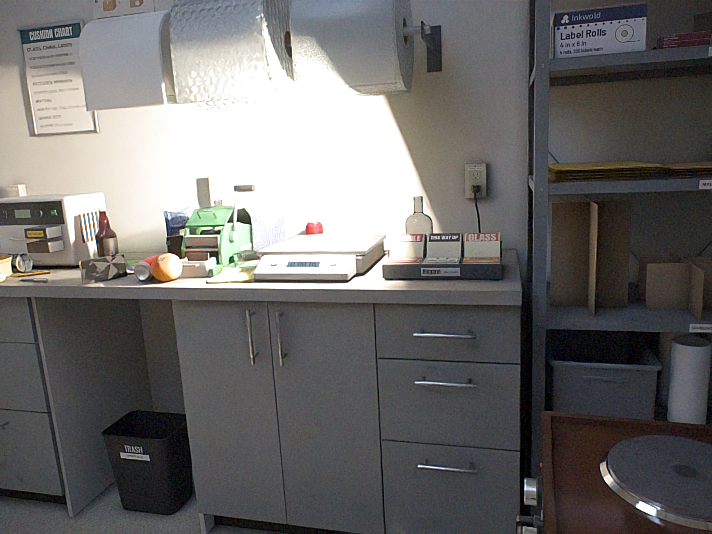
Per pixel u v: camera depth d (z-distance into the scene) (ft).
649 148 5.968
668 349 5.446
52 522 6.675
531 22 5.978
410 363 5.164
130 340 7.788
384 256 6.506
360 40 5.101
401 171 6.683
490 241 5.386
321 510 5.750
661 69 5.757
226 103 5.854
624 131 5.994
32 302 6.214
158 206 7.613
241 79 5.506
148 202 7.639
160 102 5.805
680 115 5.831
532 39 6.010
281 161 7.036
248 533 6.288
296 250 5.730
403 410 5.282
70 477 6.706
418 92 6.444
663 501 2.125
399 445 5.370
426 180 6.631
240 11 5.282
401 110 6.534
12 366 6.398
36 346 6.265
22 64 7.683
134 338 7.872
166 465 6.497
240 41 5.301
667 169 4.911
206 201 7.416
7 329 6.301
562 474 2.404
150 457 6.491
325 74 5.214
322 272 5.337
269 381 5.584
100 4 7.203
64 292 5.861
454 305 4.945
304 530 6.175
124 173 7.639
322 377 5.425
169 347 7.996
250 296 5.319
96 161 7.710
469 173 6.373
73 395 6.755
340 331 5.275
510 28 6.062
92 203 7.020
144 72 5.779
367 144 6.718
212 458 5.960
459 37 6.210
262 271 5.508
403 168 6.670
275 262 5.579
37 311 6.234
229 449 5.880
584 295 5.453
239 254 6.256
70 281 6.068
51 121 7.738
